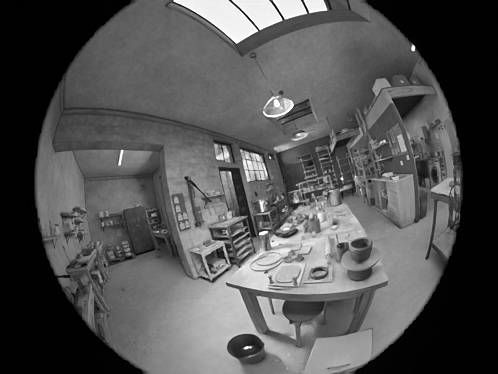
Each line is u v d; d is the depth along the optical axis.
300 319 0.513
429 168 1.073
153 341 0.386
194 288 1.671
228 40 1.199
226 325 0.873
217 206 2.994
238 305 1.216
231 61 1.429
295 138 2.467
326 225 1.299
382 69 1.115
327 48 1.141
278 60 1.519
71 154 0.999
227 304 1.254
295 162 7.155
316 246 0.942
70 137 0.521
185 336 0.634
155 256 3.328
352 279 0.416
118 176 3.768
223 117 2.949
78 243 0.931
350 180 5.448
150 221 4.419
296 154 7.092
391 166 1.817
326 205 2.077
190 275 2.039
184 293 1.513
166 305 1.143
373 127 2.187
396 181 1.256
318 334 0.505
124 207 3.784
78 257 0.648
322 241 0.985
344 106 3.142
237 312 1.085
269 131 4.401
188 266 2.018
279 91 2.370
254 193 4.526
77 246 0.826
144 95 1.415
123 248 3.039
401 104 1.375
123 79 0.880
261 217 4.531
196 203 2.538
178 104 2.011
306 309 0.587
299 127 4.751
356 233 0.825
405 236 0.936
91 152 1.685
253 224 4.019
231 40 1.318
